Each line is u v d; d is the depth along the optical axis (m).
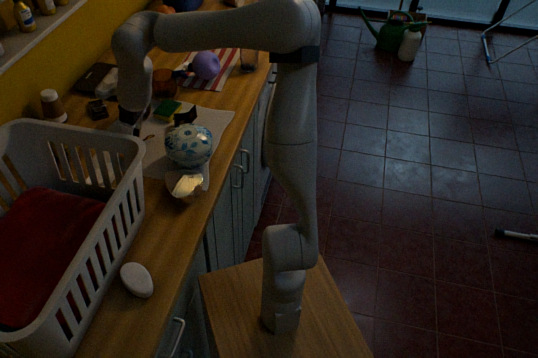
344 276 2.014
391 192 2.377
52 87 1.396
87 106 1.417
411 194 2.369
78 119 1.371
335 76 3.149
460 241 2.158
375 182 2.427
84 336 0.891
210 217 1.139
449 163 2.538
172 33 0.778
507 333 1.835
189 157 1.153
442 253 2.107
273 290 0.906
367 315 1.885
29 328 0.675
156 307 0.937
